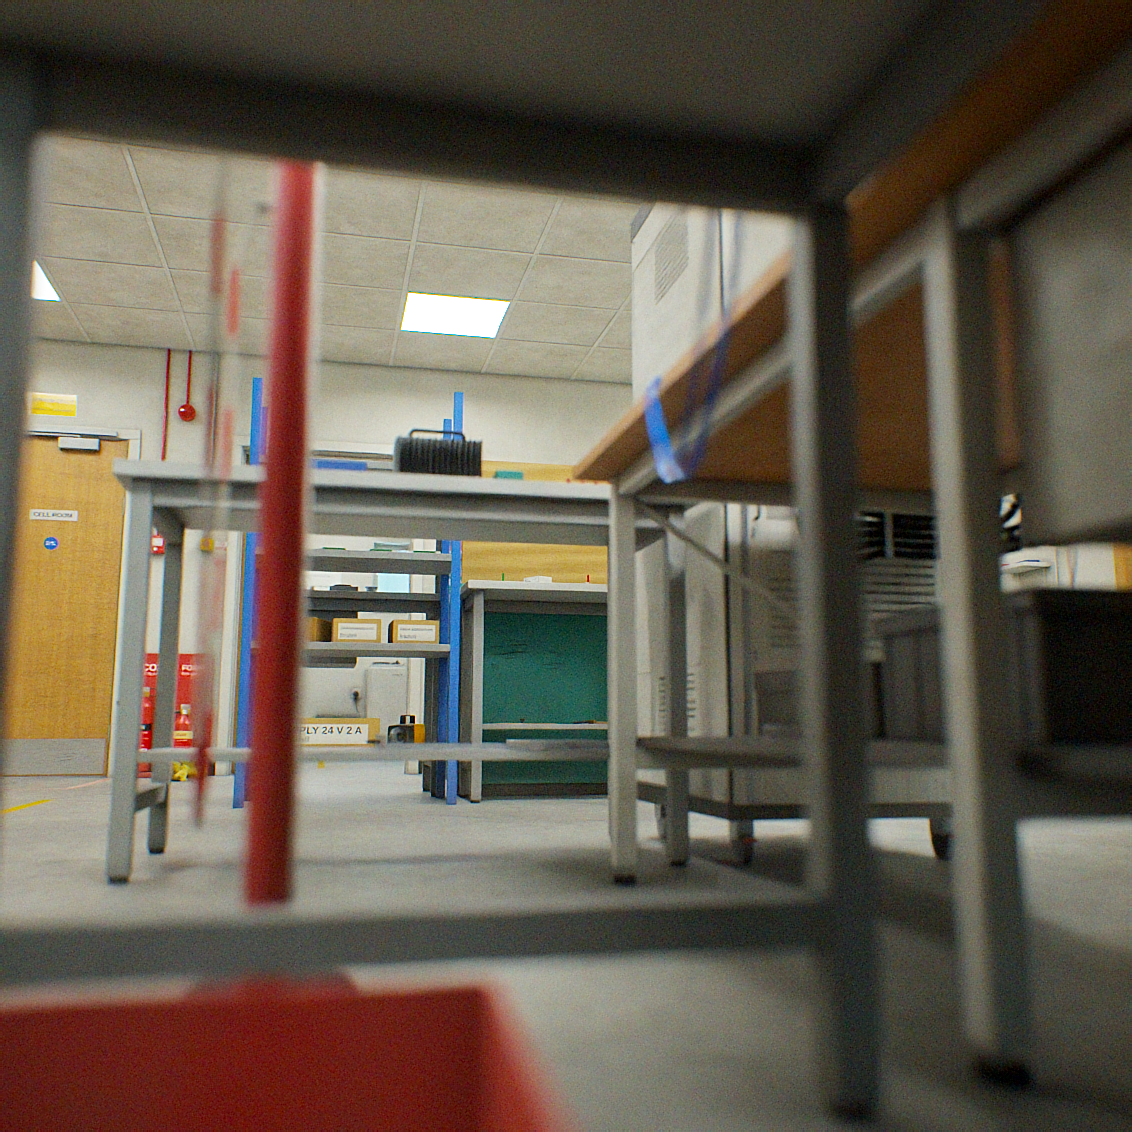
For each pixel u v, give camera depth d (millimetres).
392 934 750
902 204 1016
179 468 2106
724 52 781
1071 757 863
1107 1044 1004
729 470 2062
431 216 4933
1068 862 2361
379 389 6941
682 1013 1097
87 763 6249
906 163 943
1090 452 861
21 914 1684
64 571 6370
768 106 848
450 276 5587
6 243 754
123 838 2018
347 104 829
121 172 4565
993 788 911
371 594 4512
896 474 2093
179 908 1731
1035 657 1197
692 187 884
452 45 773
